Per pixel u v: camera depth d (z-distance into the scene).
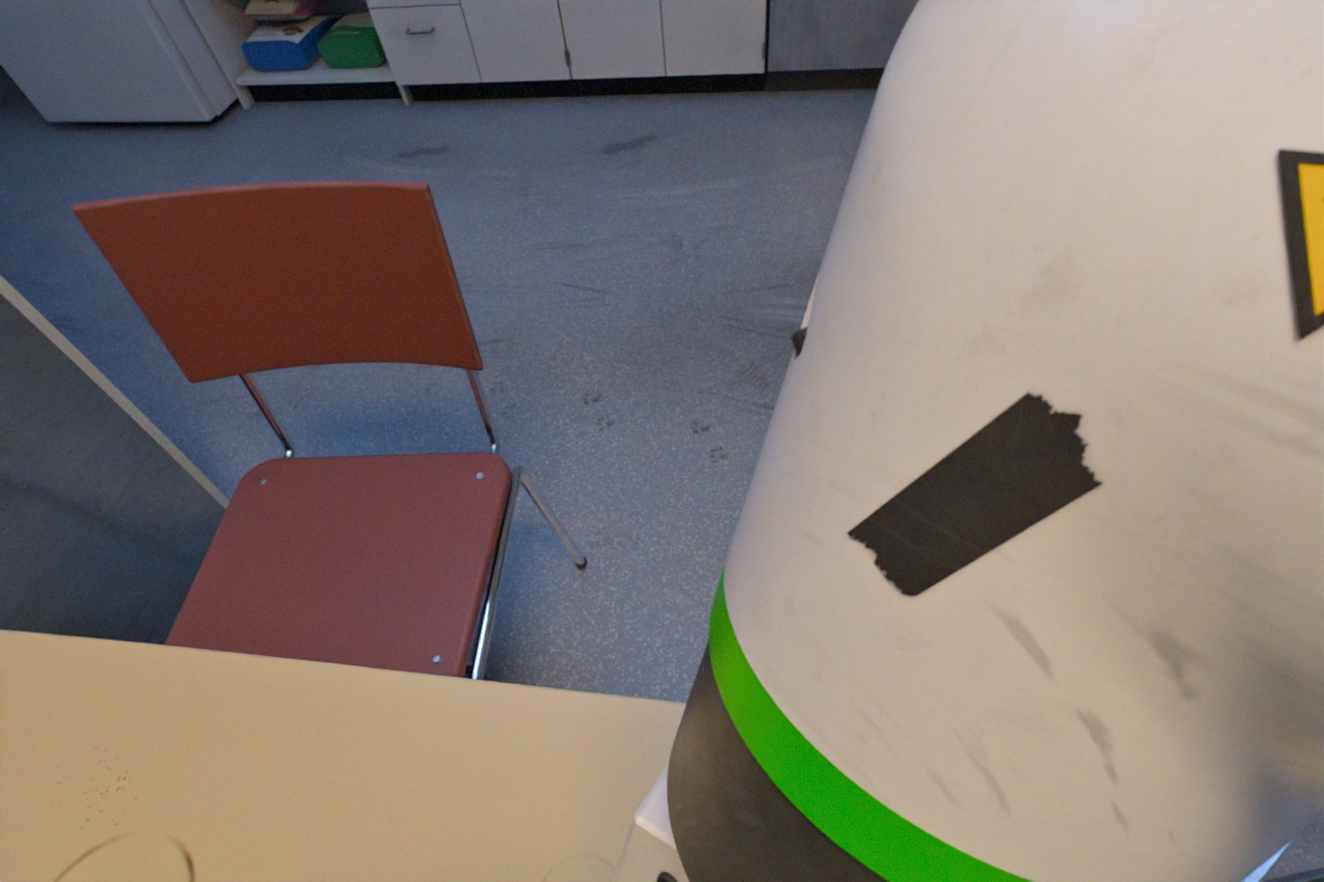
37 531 0.997
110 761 0.514
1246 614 0.068
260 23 2.988
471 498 1.004
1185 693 0.078
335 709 0.521
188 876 0.462
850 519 0.098
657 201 2.234
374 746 0.502
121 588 1.129
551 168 2.421
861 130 2.387
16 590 0.970
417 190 0.771
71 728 0.532
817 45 2.397
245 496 1.046
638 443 1.627
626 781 0.472
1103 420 0.071
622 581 1.411
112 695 0.545
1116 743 0.085
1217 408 0.063
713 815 0.143
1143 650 0.078
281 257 0.870
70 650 0.573
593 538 1.480
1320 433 0.058
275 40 2.781
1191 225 0.063
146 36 2.571
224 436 1.767
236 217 0.835
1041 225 0.072
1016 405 0.077
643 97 2.682
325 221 0.831
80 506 1.060
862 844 0.110
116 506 1.119
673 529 1.475
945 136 0.082
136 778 0.504
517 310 1.964
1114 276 0.068
